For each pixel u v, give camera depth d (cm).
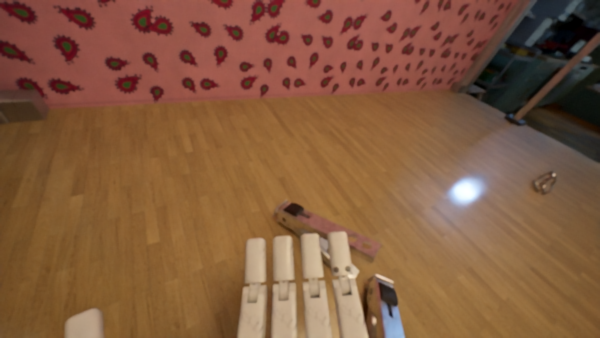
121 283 21.2
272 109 51.7
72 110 37.2
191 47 40.1
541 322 27.3
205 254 24.8
